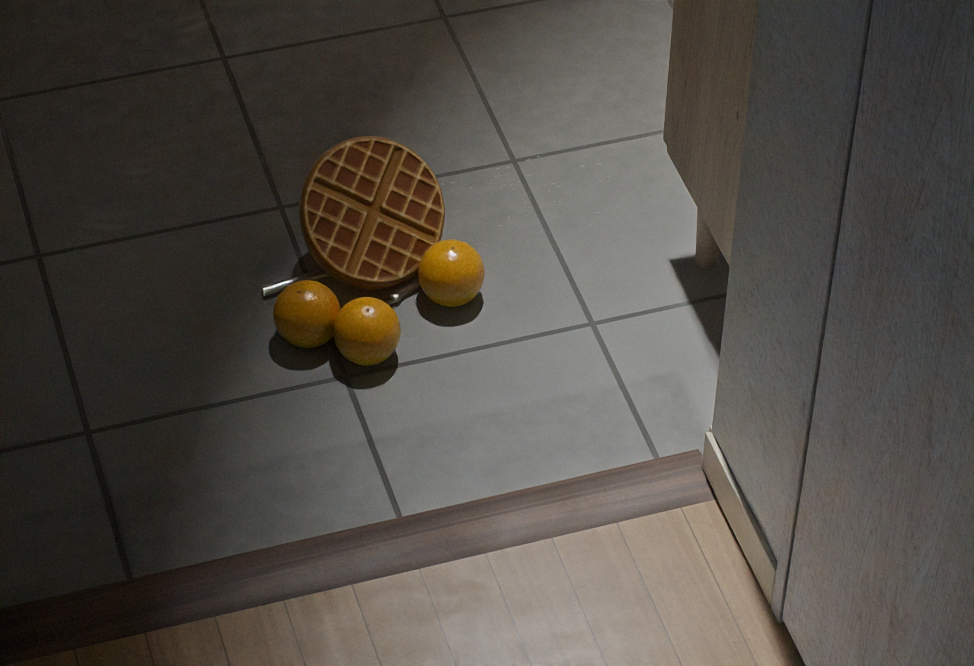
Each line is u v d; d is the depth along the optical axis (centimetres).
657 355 308.4
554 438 298.9
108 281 315.7
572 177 330.1
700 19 289.5
